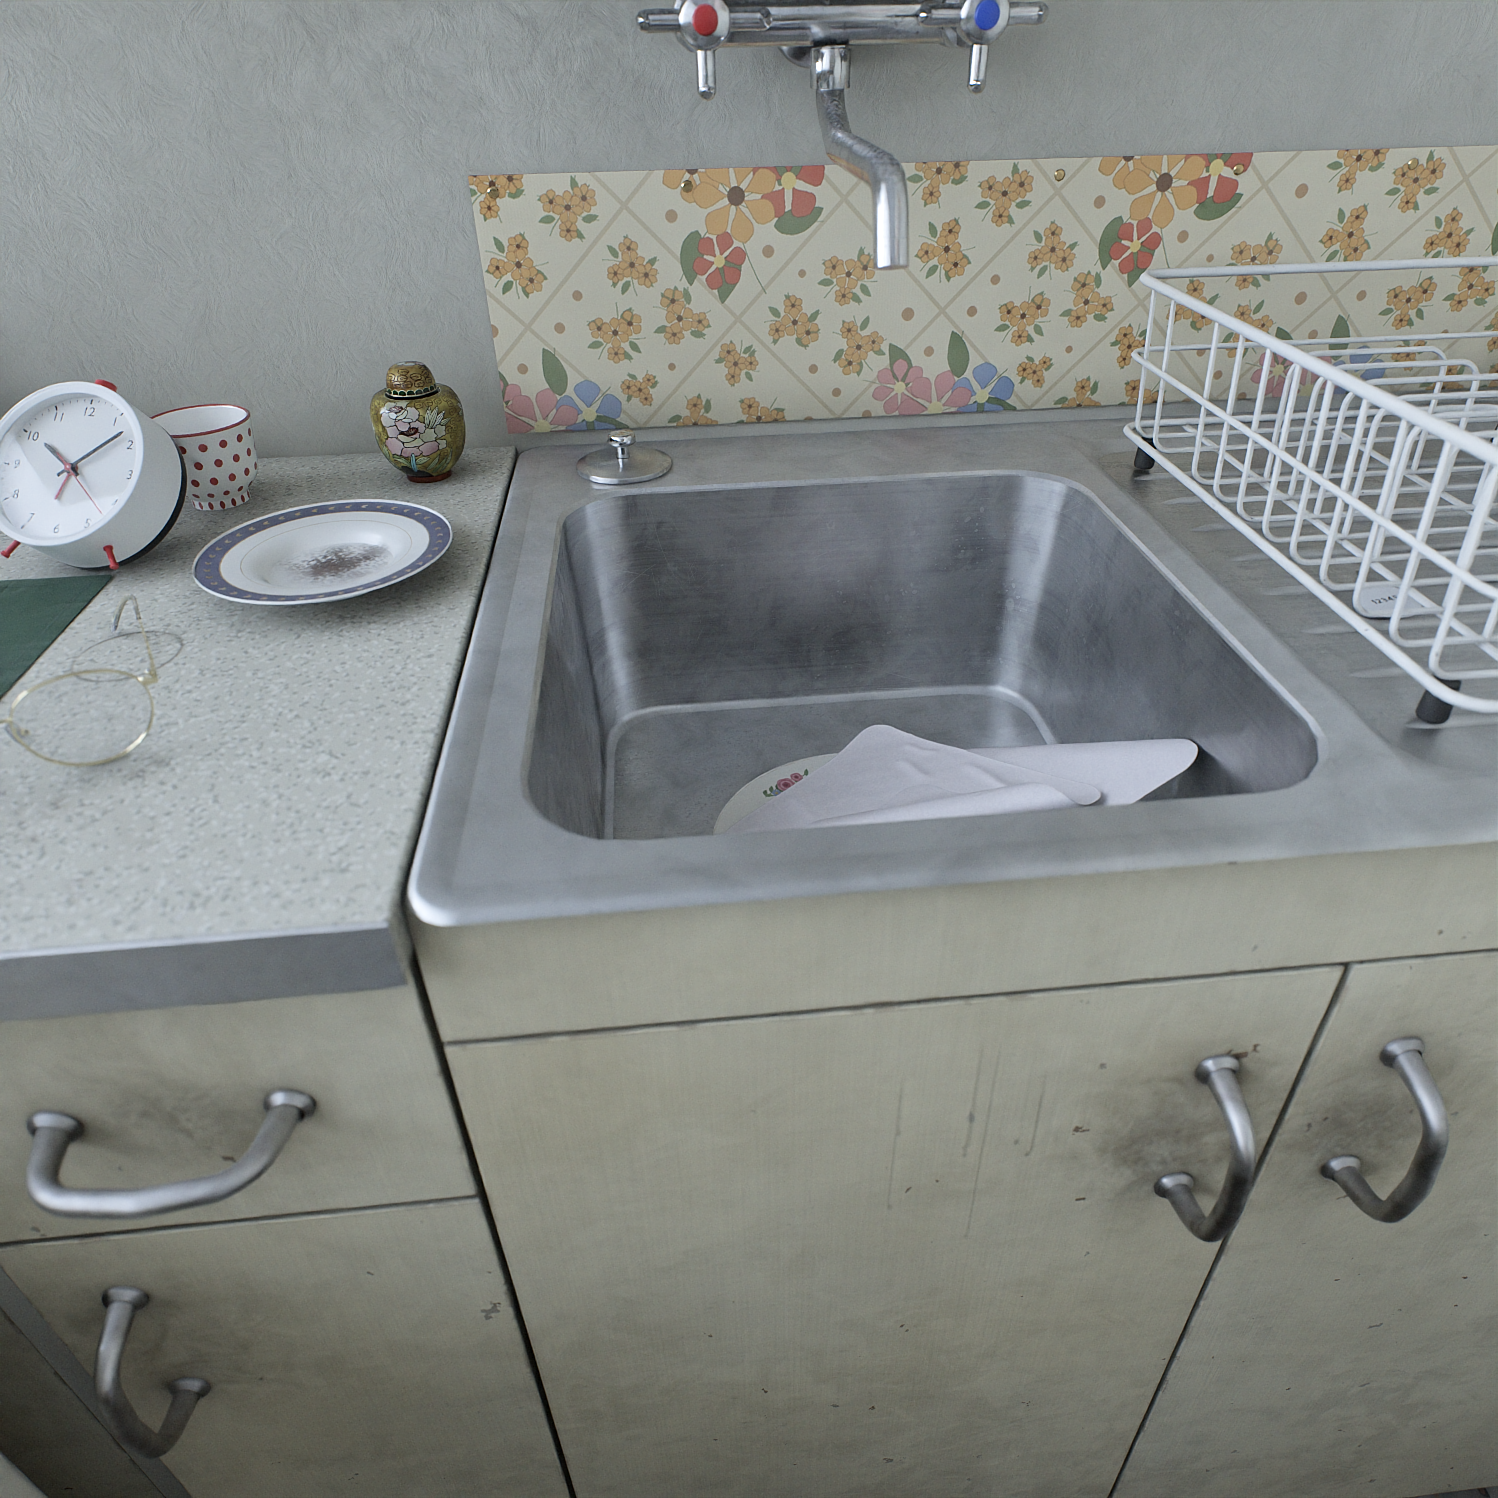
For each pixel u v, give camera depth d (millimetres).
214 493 676
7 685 506
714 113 677
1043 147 708
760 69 666
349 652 530
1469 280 785
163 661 525
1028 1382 674
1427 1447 813
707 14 537
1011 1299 608
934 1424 697
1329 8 678
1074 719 724
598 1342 588
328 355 738
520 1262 533
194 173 667
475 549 631
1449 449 432
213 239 690
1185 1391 706
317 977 379
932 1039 463
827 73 597
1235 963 454
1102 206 730
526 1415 630
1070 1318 629
